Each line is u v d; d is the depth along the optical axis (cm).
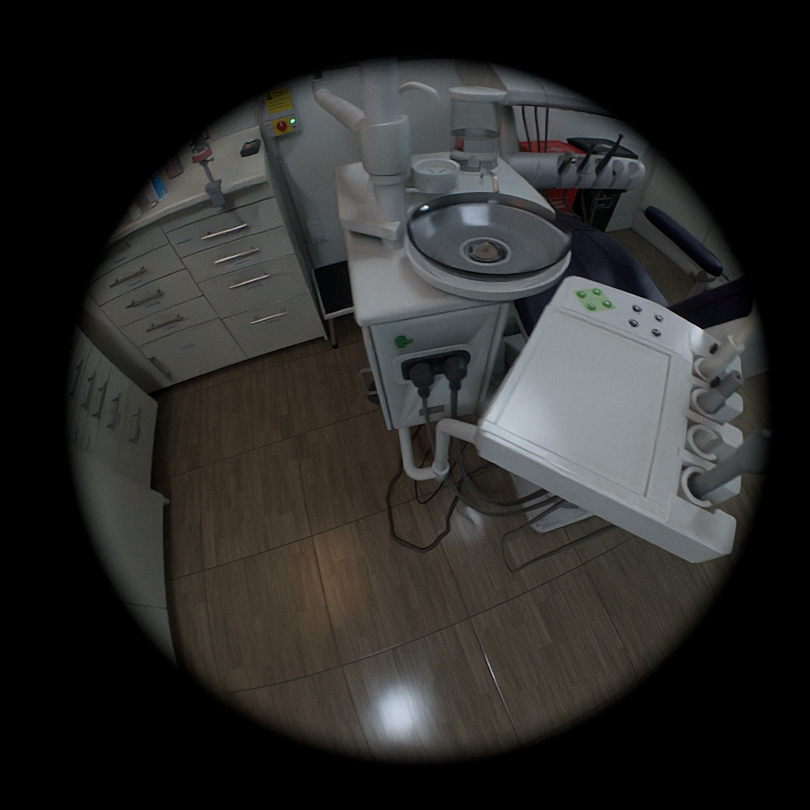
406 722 82.5
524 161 81.3
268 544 112.7
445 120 129.6
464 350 68.4
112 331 113.0
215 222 99.7
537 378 30.7
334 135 121.1
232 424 140.9
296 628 97.8
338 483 124.5
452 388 72.0
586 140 145.6
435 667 91.0
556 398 29.4
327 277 159.9
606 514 26.2
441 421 70.1
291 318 145.3
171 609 99.5
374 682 89.1
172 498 122.6
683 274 190.7
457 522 115.0
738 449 18.9
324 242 160.8
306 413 142.5
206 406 146.9
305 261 165.7
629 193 194.7
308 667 91.4
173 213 90.9
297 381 152.4
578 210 163.2
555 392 29.7
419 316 57.1
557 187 90.0
